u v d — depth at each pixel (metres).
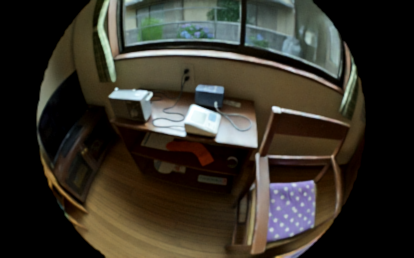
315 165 1.129
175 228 0.867
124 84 0.994
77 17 0.469
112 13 0.615
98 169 1.179
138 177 1.178
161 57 0.807
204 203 1.035
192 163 0.886
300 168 1.197
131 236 0.749
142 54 0.815
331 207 0.711
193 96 0.876
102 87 1.059
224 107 0.801
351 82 0.443
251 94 0.849
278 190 0.618
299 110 0.822
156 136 1.035
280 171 1.206
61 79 0.781
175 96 0.878
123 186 1.092
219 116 0.703
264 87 0.796
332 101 0.680
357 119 0.612
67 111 0.781
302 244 0.531
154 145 0.976
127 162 1.284
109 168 1.210
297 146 1.028
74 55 0.846
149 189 1.103
